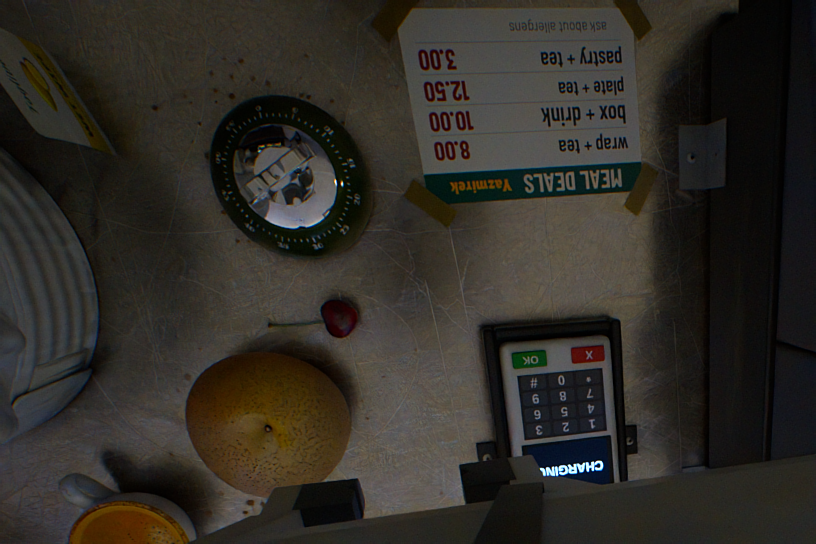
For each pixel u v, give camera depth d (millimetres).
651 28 447
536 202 468
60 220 389
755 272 446
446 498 531
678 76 463
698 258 515
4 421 292
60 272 374
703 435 574
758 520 78
